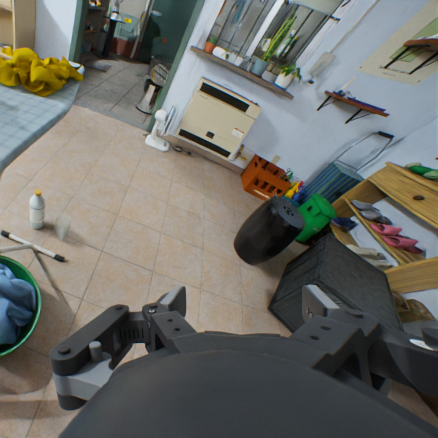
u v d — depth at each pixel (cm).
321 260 121.1
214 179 219.7
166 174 200.2
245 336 8.2
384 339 7.4
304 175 221.7
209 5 153.7
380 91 161.4
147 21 424.7
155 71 241.2
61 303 107.0
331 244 131.6
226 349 7.5
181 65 189.3
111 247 135.9
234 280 144.8
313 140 196.0
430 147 161.1
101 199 158.8
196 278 137.8
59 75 54.2
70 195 153.6
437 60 144.6
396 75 154.8
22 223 129.2
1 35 203.9
